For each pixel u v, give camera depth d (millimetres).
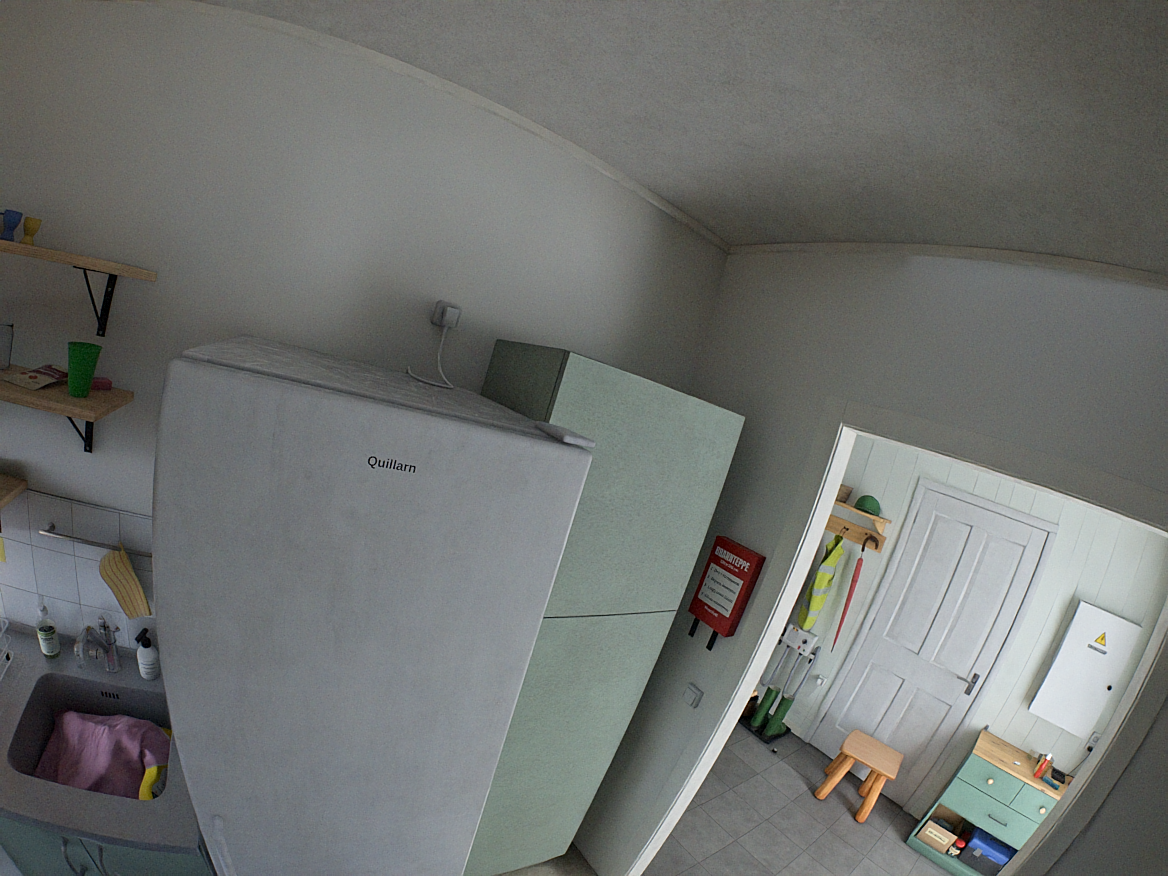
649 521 1165
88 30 364
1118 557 1493
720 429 1222
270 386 447
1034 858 461
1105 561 1558
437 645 649
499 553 668
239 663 482
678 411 1120
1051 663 1670
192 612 436
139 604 780
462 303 1170
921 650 2403
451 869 811
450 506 607
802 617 3068
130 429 769
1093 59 237
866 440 3030
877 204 945
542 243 1241
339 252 964
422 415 562
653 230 1426
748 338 1504
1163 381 495
